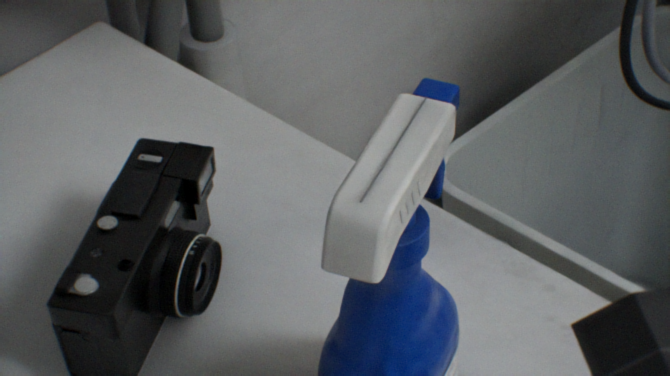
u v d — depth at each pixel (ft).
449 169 4.622
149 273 2.634
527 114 4.786
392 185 2.043
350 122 4.706
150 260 2.624
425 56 4.785
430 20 4.675
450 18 4.752
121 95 3.194
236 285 2.836
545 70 5.441
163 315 2.764
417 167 2.067
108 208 2.654
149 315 2.685
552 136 4.993
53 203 2.989
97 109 3.167
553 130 4.977
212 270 2.779
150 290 2.649
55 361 2.728
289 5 4.111
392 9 4.485
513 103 4.726
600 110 5.135
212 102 3.172
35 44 3.505
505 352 2.715
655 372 0.985
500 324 2.758
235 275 2.852
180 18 3.579
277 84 4.299
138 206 2.638
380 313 2.269
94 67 3.255
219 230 2.930
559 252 4.311
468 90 5.123
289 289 2.826
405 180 2.050
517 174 4.977
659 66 2.345
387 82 4.718
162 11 3.544
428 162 2.101
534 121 4.846
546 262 4.430
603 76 5.008
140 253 2.582
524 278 2.829
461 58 4.956
